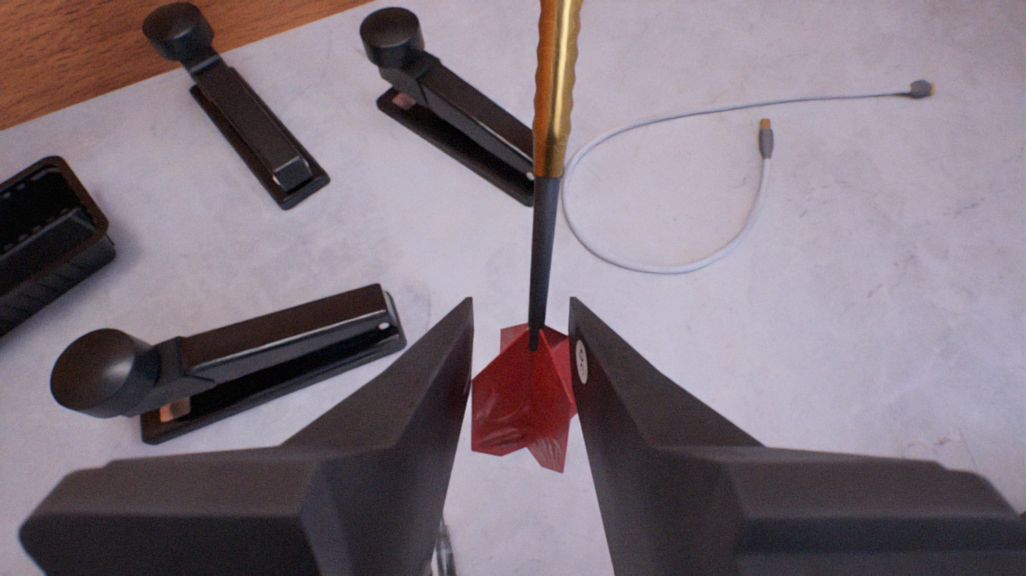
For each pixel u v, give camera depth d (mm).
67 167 436
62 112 529
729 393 372
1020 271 404
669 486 66
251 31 553
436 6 576
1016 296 395
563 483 350
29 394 394
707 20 547
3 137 517
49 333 417
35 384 398
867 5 548
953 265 409
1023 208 429
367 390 86
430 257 433
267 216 459
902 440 352
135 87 540
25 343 414
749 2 557
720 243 427
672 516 65
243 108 443
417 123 487
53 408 389
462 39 550
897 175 449
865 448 351
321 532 52
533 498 347
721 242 427
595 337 104
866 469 50
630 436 80
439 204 456
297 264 435
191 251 446
